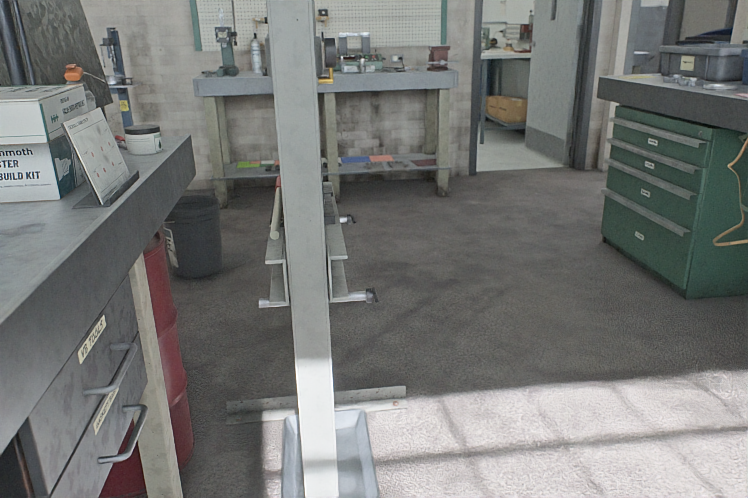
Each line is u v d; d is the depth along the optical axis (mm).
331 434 1364
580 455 1784
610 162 3236
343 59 4361
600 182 4763
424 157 4750
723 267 2714
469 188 4680
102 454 924
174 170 1519
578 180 4838
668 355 2302
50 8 2153
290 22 1055
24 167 1093
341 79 4082
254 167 4534
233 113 4658
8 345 657
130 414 1067
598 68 4894
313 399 1326
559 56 5246
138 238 1166
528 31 6171
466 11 4614
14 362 668
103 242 971
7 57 1660
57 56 2125
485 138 6686
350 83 4098
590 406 2008
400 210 4164
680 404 2011
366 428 1840
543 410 1991
